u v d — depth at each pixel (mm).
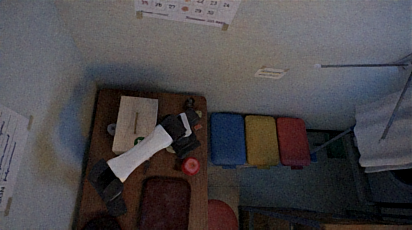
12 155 491
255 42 814
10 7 454
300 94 1270
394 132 880
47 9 600
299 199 1848
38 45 570
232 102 1387
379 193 1856
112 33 762
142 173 1010
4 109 456
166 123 668
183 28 741
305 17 692
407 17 688
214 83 1134
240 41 808
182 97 1180
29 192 574
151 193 984
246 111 1551
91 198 933
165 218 962
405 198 1652
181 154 831
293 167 1491
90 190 943
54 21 644
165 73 1033
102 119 1054
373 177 1921
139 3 635
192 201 1015
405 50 858
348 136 2114
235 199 1739
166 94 1167
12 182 497
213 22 711
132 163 594
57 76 689
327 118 1718
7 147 473
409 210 1661
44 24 591
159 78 1080
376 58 913
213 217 1245
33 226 603
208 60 929
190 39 797
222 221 1248
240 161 1410
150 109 997
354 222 887
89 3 636
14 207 513
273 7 654
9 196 489
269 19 701
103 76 1058
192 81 1112
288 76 1064
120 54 884
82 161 986
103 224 900
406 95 868
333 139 1644
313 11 668
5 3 438
